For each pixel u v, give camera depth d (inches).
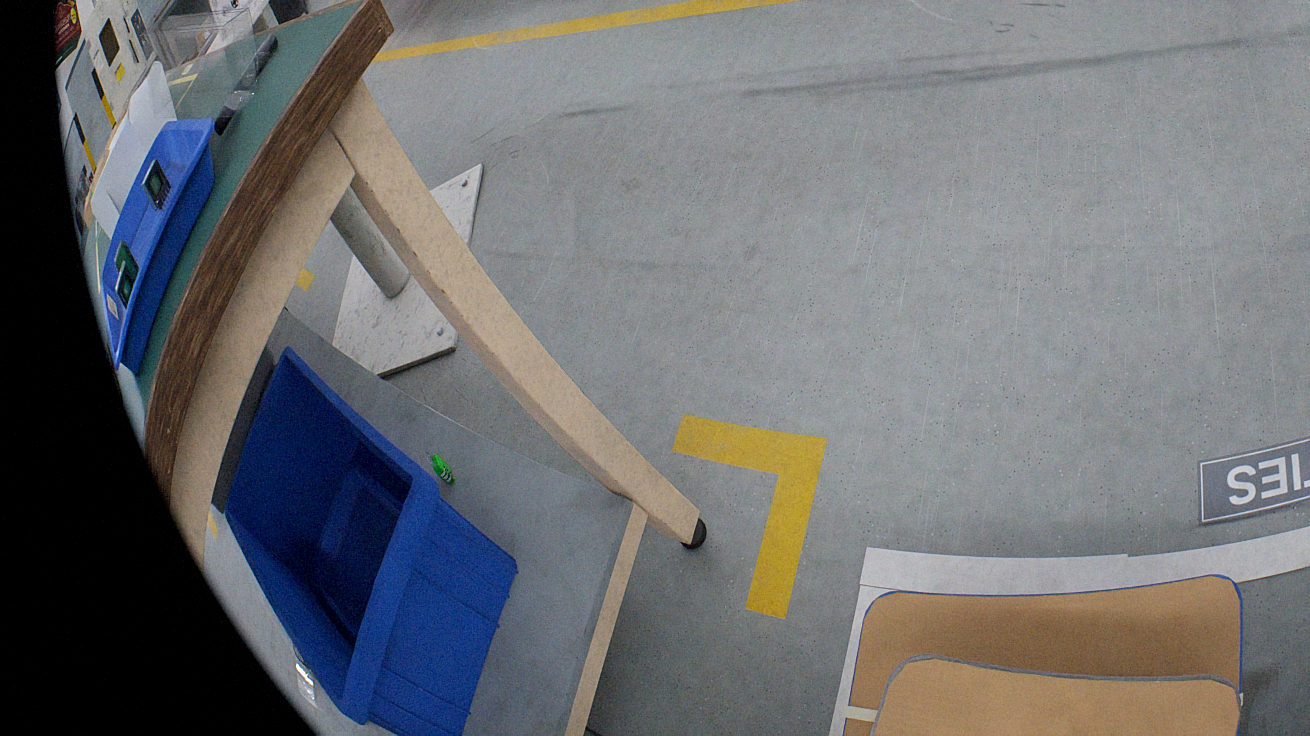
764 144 54.57
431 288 19.86
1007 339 37.11
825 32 63.02
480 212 57.44
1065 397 33.43
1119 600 19.49
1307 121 40.48
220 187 11.71
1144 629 18.26
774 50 63.21
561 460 36.70
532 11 84.83
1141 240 39.00
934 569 28.25
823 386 37.89
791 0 68.29
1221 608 17.69
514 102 69.85
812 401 37.29
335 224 45.62
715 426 37.21
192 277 8.86
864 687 19.25
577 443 24.58
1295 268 33.68
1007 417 33.60
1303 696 16.83
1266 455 26.83
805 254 45.59
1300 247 34.47
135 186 12.92
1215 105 44.31
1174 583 19.20
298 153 13.62
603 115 63.34
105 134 51.25
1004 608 20.63
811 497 32.73
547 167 59.81
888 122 52.65
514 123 66.82
